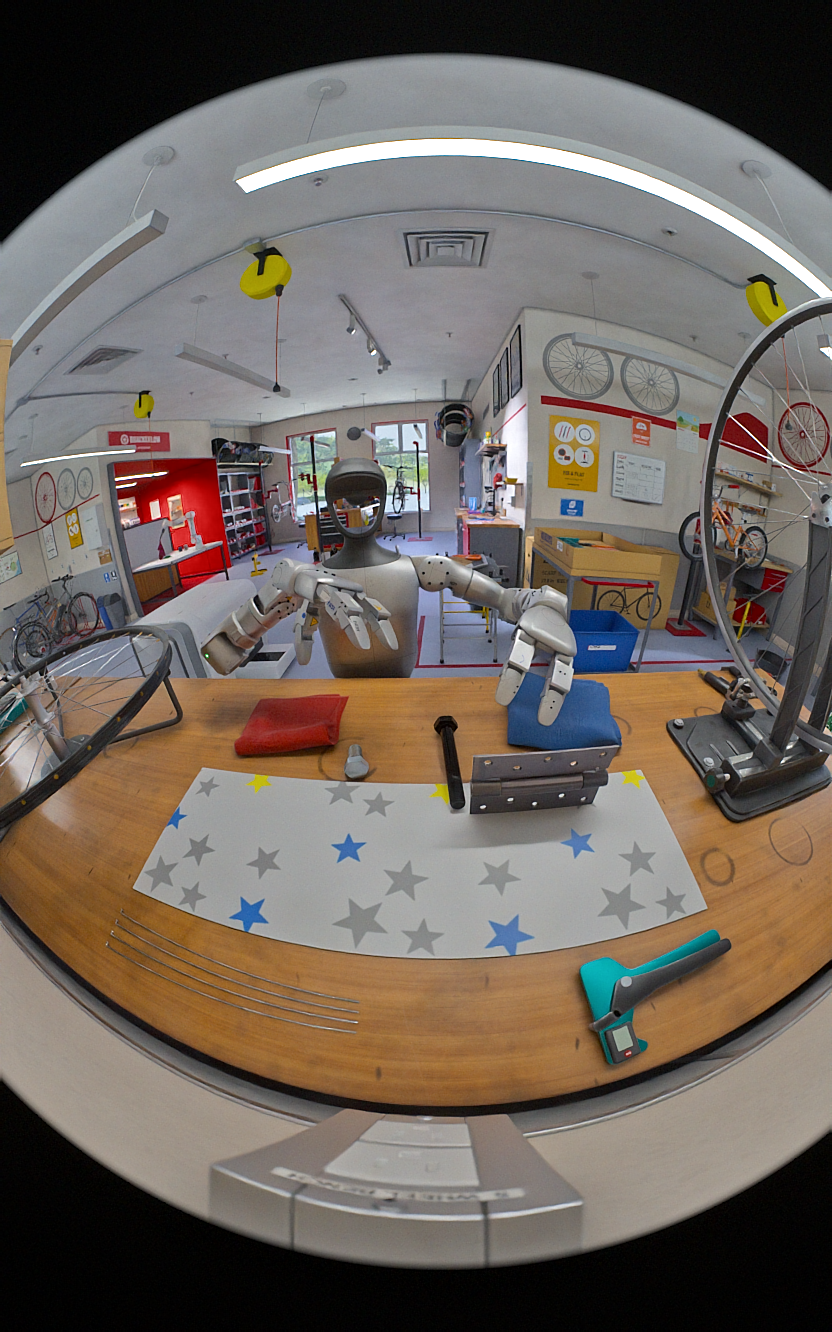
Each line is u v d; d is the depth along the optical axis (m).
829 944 0.116
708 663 2.466
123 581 3.625
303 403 5.681
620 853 0.307
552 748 0.458
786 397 1.738
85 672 2.509
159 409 3.061
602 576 1.757
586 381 2.257
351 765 0.414
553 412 2.436
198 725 0.508
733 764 0.336
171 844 0.298
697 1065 0.089
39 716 0.317
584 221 0.644
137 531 3.991
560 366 2.205
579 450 2.594
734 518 2.760
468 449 5.751
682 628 3.075
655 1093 0.073
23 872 0.166
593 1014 0.159
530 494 2.825
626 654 2.051
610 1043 0.130
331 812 0.372
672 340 1.869
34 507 2.675
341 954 0.227
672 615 3.358
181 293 0.879
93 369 1.125
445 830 0.354
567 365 2.193
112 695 0.578
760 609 2.887
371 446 7.795
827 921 0.140
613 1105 0.078
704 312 1.159
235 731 0.500
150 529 4.297
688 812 0.339
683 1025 0.129
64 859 0.221
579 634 1.979
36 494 2.574
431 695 0.592
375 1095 0.111
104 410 2.070
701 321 1.309
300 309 1.705
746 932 0.184
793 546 2.355
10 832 0.202
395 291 1.659
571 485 2.762
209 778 0.402
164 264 0.526
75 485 2.708
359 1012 0.179
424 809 0.380
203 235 0.459
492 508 3.886
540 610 0.450
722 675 0.616
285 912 0.255
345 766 0.418
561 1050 0.141
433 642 2.874
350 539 0.570
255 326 1.787
